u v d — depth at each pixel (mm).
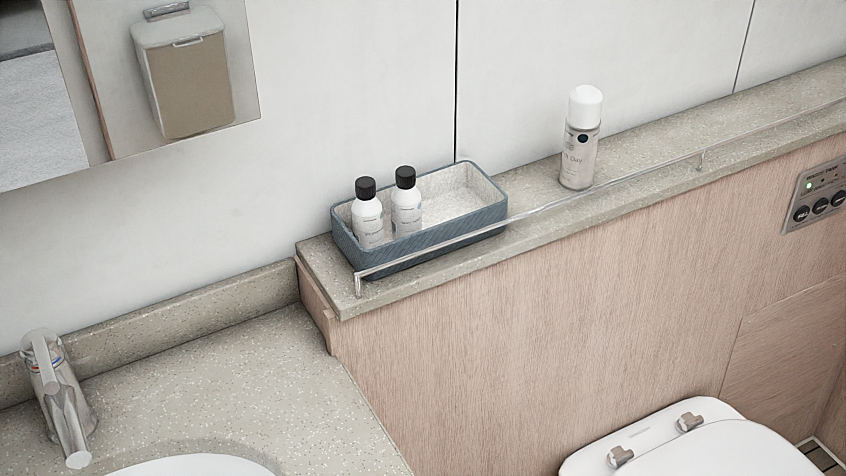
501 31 1182
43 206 1017
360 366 1223
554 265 1297
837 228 1625
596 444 1635
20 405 1132
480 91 1224
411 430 1363
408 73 1150
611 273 1375
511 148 1313
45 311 1097
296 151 1137
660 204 1334
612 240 1329
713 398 1709
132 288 1139
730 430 1598
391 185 1218
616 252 1350
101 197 1045
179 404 1130
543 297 1329
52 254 1057
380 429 1099
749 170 1392
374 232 1158
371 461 1066
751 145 1366
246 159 1109
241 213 1152
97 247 1081
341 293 1142
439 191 1265
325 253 1198
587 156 1253
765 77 1497
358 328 1178
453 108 1218
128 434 1098
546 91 1281
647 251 1387
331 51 1079
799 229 1564
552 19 1211
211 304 1187
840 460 2084
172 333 1184
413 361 1271
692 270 1477
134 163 1040
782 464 1544
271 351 1194
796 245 1590
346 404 1128
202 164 1084
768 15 1412
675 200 1346
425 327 1241
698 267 1481
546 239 1232
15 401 1127
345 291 1145
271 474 1103
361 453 1074
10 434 1099
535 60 1238
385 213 1239
